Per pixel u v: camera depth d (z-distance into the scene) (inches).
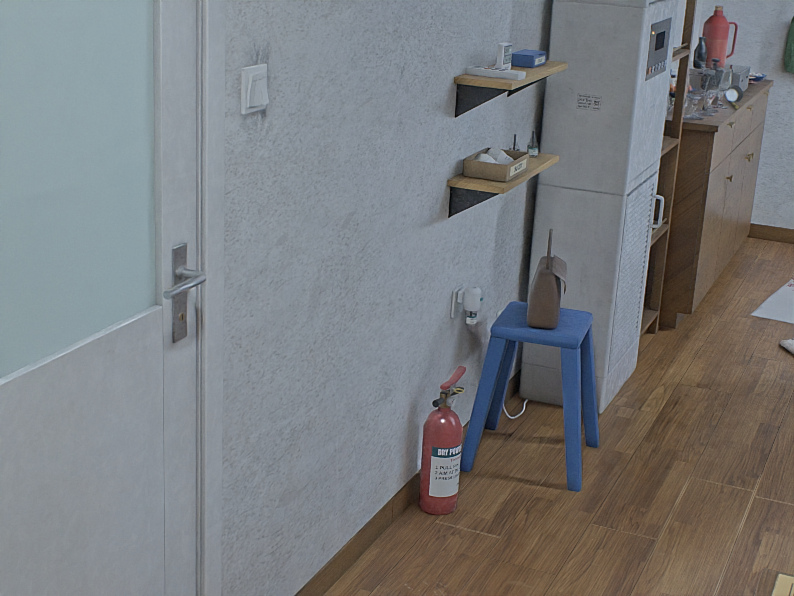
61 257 79.14
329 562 124.88
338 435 122.24
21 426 77.32
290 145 103.02
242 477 105.15
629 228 168.64
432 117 130.79
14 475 77.50
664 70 170.24
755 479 154.91
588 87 159.85
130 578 91.93
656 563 134.26
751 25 253.81
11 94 72.35
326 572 124.50
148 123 85.38
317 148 107.62
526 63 143.76
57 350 80.37
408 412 139.08
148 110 85.12
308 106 104.78
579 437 148.53
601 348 168.57
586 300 167.59
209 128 90.14
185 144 88.86
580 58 159.26
